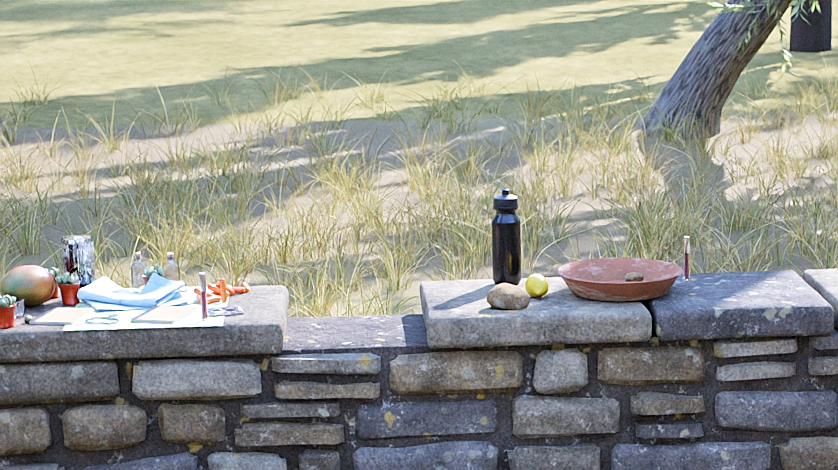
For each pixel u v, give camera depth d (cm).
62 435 482.6
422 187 1099.0
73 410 479.0
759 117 1293.5
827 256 886.8
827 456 503.5
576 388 492.7
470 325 482.0
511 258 512.9
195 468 487.3
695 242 951.9
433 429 492.2
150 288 500.4
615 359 491.8
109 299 493.9
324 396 484.5
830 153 1152.5
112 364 476.2
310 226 945.3
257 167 1153.6
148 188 1075.6
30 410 477.3
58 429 482.1
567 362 489.0
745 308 490.0
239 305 495.3
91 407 479.1
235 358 482.4
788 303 494.7
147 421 484.2
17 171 1122.9
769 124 1351.6
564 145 1207.9
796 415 501.0
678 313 487.8
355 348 485.3
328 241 924.8
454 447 493.0
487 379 488.4
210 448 488.0
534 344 486.0
